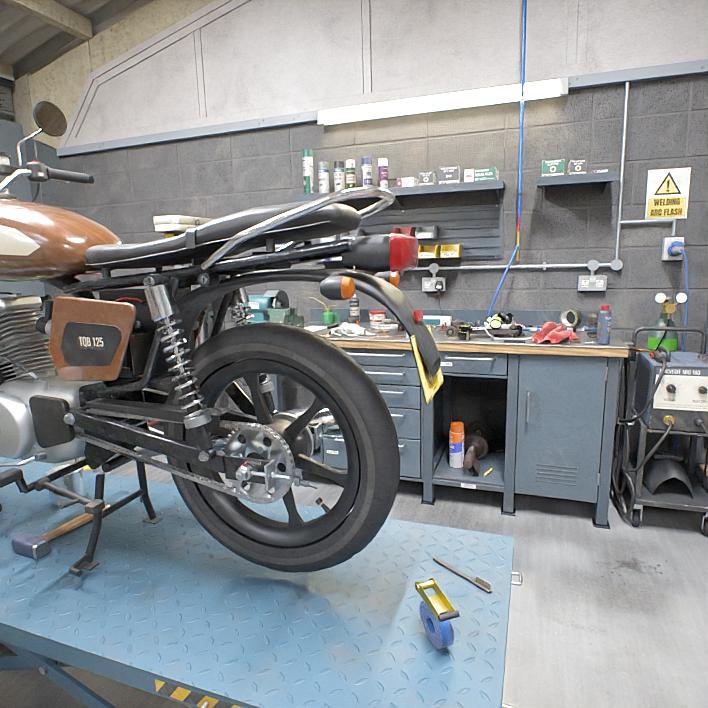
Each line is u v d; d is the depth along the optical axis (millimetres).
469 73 2843
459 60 2848
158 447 1098
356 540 1061
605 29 2582
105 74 3652
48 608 1101
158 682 918
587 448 2351
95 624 1048
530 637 1713
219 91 3386
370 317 3169
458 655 943
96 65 3669
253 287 3579
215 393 1145
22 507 1576
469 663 923
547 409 2379
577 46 2632
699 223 2601
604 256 2784
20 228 1117
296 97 3213
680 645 1650
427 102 2875
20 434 1226
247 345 1056
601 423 2308
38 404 1216
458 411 3241
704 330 2435
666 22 2489
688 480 2331
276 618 1056
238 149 3414
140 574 1219
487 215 2941
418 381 2571
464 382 3191
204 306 1185
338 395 1008
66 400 1203
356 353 2621
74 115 3805
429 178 2813
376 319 3141
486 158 2894
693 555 2144
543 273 2908
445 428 3208
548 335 2325
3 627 1058
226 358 1085
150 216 3762
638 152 2634
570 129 2722
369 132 3092
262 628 1028
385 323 3231
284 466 1077
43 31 3682
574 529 2385
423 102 2883
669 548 2202
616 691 1484
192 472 1193
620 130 2642
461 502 2686
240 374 1108
